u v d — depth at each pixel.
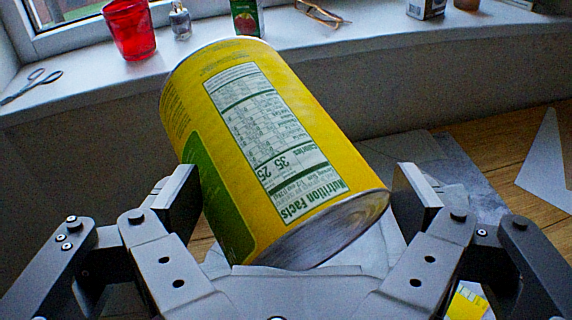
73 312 0.079
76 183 0.686
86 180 0.687
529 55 0.704
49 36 0.632
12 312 0.062
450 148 0.690
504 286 0.093
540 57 0.714
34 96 0.536
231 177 0.134
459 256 0.073
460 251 0.074
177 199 0.116
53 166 0.645
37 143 0.602
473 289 0.466
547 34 0.672
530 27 0.605
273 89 0.150
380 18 0.621
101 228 0.103
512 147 0.679
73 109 0.536
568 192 0.571
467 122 0.752
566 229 0.515
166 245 0.080
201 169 0.146
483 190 0.601
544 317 0.064
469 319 0.368
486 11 0.640
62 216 0.739
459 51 0.664
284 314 0.068
